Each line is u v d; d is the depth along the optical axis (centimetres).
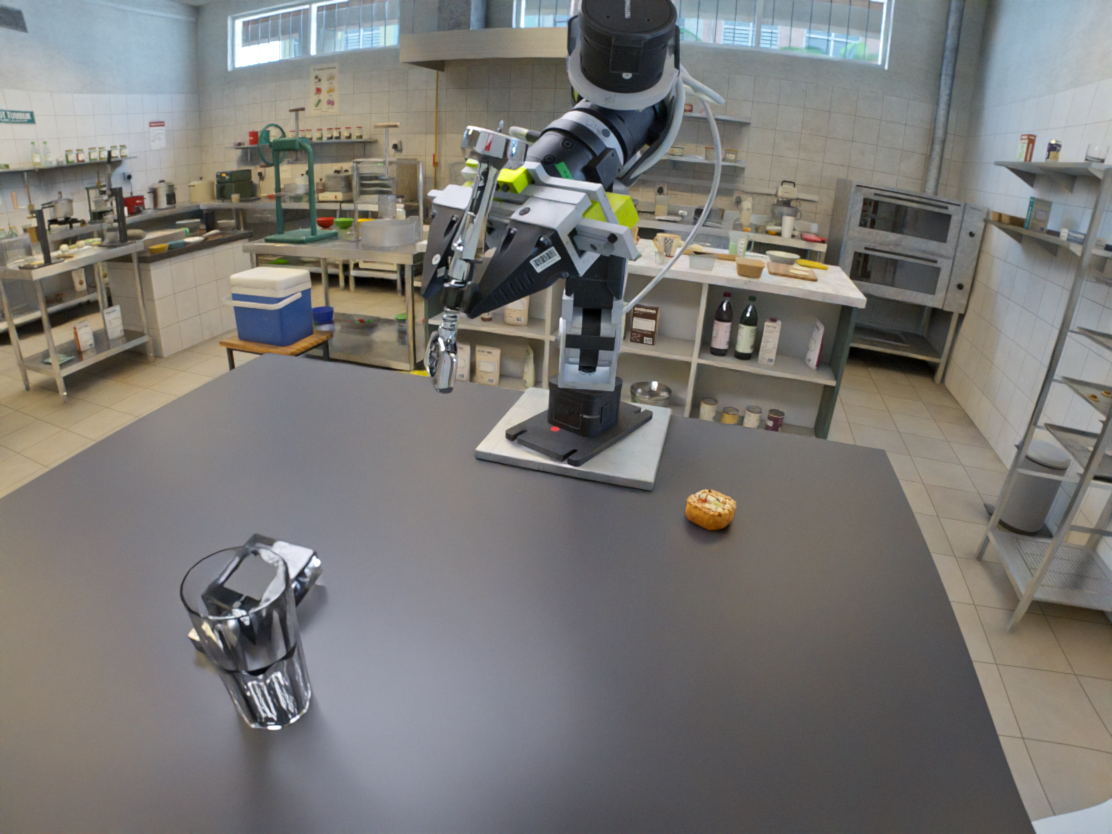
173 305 355.9
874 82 383.7
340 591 55.8
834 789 38.0
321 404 94.5
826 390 263.1
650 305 281.8
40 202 412.9
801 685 47.7
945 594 58.3
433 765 39.6
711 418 276.1
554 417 85.7
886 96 385.0
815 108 406.0
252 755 38.0
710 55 413.0
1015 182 294.2
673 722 44.3
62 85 403.1
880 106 389.6
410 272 287.0
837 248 391.6
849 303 226.7
